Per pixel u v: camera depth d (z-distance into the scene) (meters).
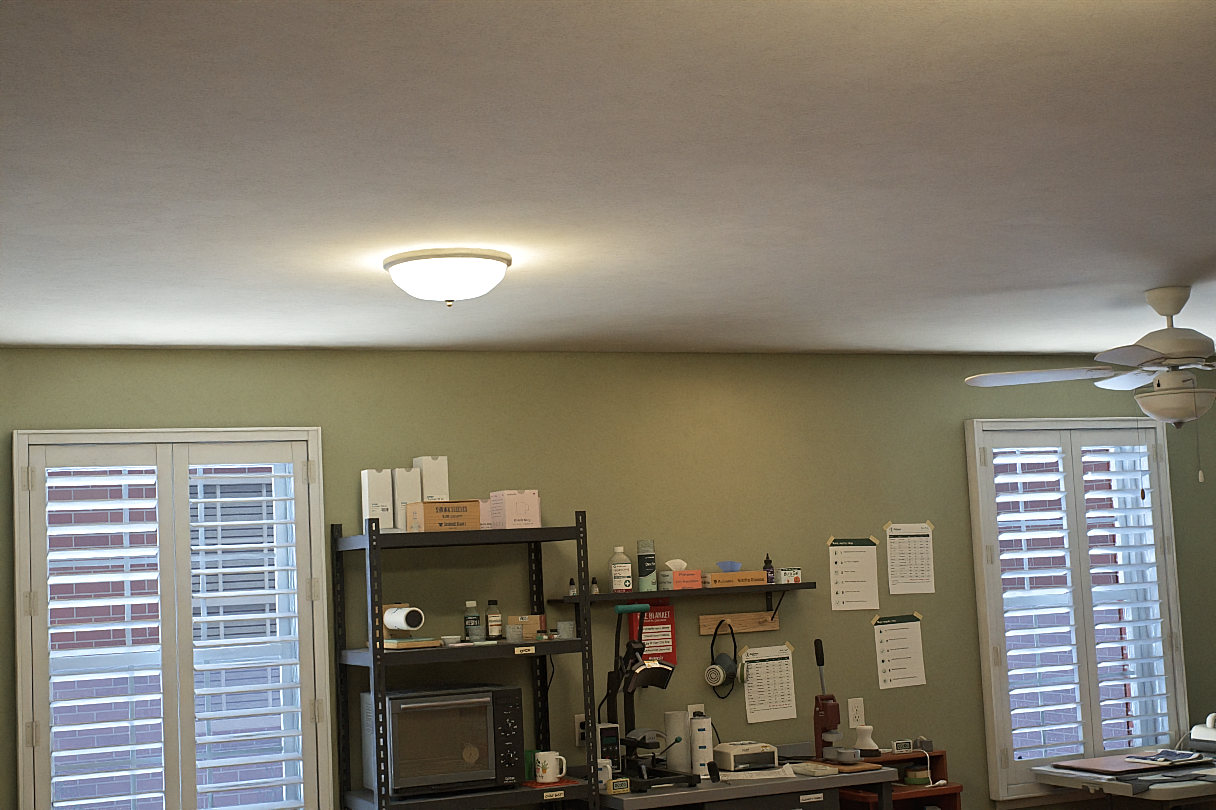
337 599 5.875
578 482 6.314
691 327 5.856
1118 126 3.309
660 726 6.344
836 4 2.492
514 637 5.931
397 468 5.818
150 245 4.002
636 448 6.425
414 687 5.808
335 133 3.077
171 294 4.686
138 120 2.928
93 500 5.530
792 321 5.829
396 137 3.126
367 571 5.488
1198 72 2.952
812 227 4.177
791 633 6.609
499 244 4.199
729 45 2.666
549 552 6.238
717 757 6.247
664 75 2.812
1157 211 4.188
